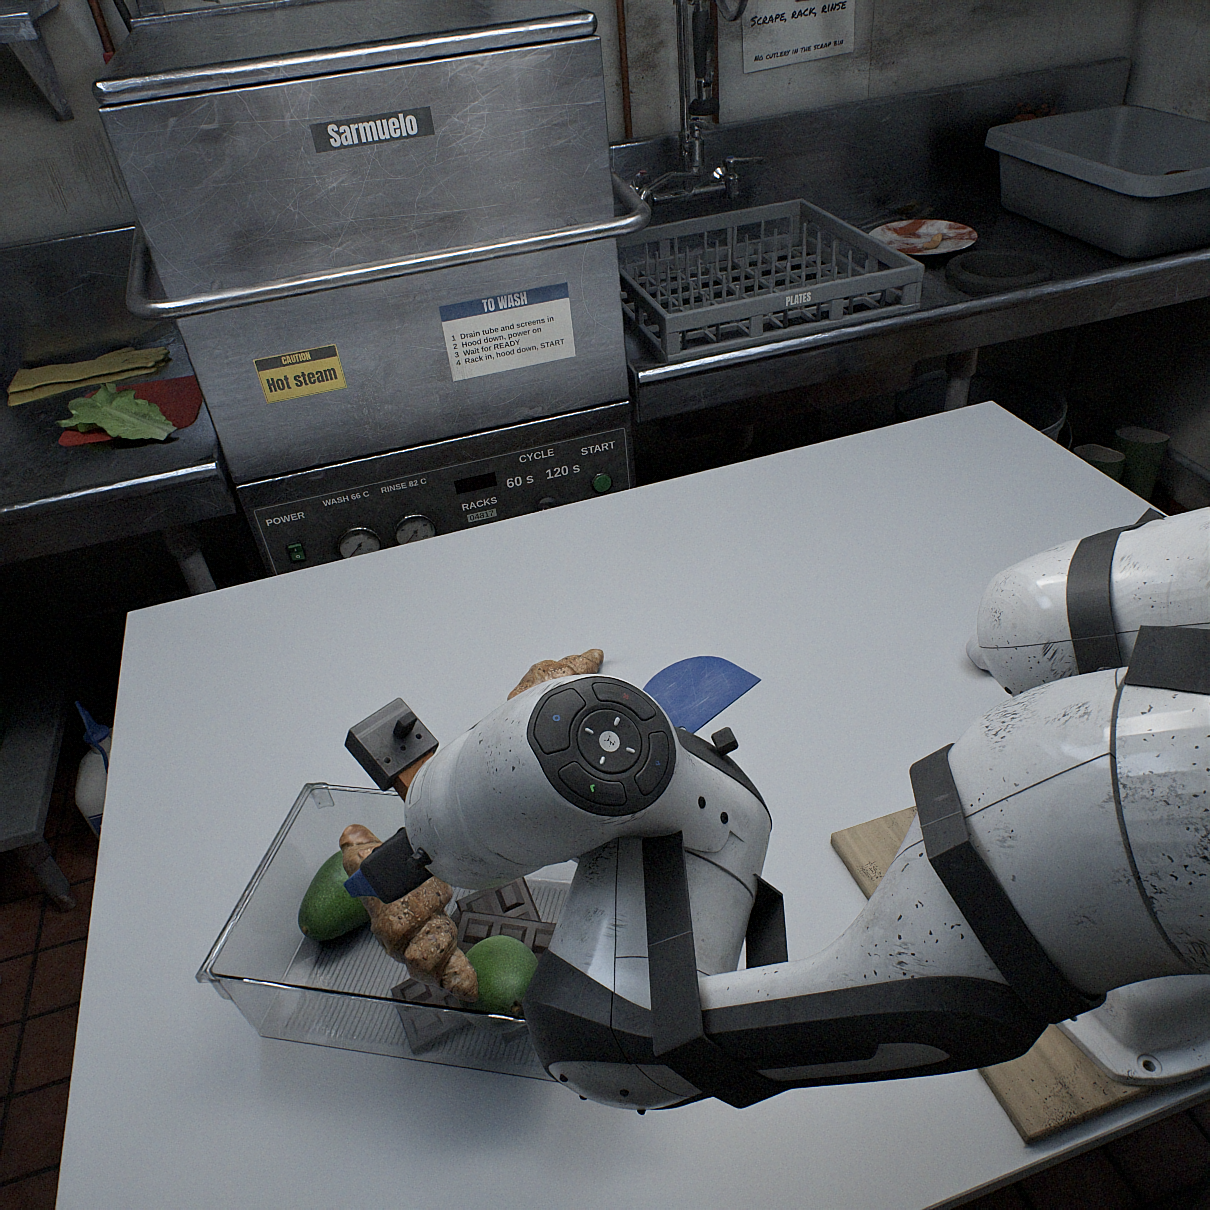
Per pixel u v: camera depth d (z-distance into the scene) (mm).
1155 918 322
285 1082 804
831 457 1523
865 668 1136
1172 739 317
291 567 1644
